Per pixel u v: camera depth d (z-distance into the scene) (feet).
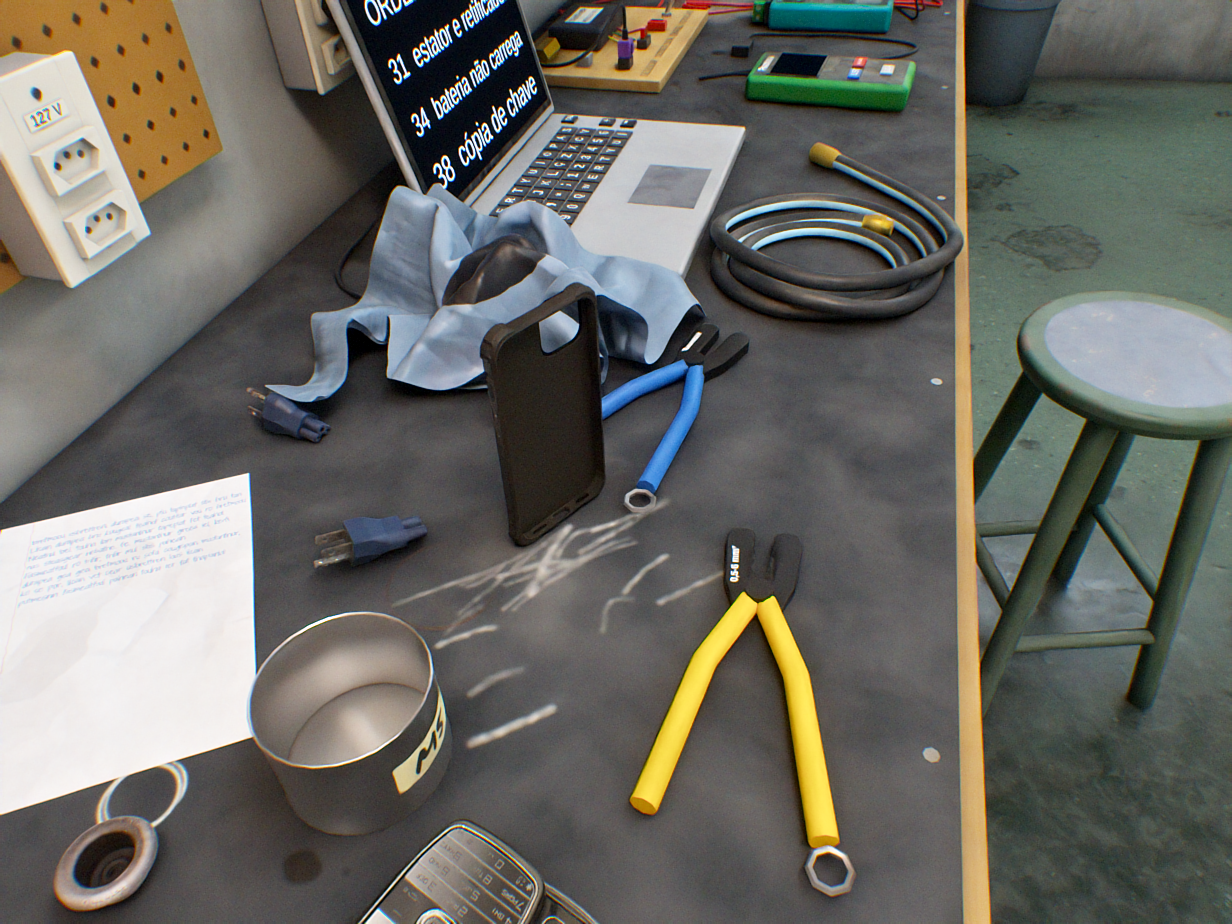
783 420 2.043
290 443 2.045
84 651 1.618
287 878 1.296
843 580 1.677
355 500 1.892
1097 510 4.792
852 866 1.257
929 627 1.589
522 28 3.153
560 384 1.648
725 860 1.291
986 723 4.653
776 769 1.394
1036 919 3.938
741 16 4.430
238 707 1.511
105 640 1.634
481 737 1.454
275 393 2.052
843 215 2.680
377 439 2.044
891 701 1.478
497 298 2.131
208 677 1.560
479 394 2.161
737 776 1.387
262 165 2.611
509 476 1.623
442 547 1.779
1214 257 8.093
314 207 2.886
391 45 2.435
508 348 1.501
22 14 1.773
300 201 2.810
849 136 3.262
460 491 1.901
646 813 1.348
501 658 1.570
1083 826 4.238
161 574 1.750
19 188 1.668
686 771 1.396
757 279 2.361
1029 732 4.608
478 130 2.839
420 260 2.350
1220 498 5.824
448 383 2.140
